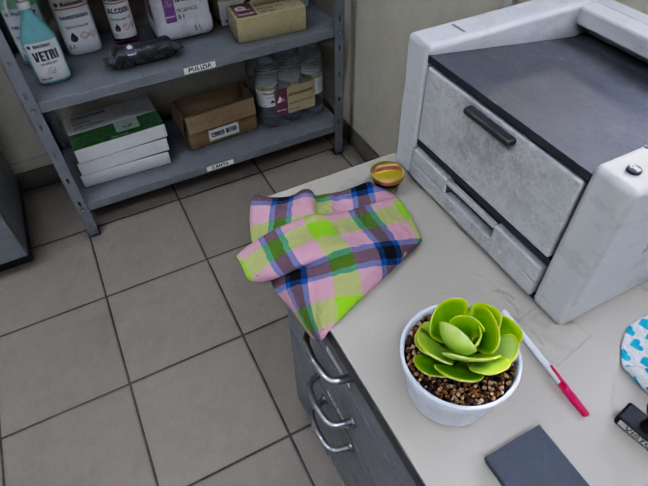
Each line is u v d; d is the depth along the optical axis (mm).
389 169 770
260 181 1953
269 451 1257
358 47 1771
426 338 506
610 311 640
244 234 1764
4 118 1740
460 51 684
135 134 1689
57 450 1270
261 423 1306
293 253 685
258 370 1409
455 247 718
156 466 1238
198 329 1504
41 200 1905
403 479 676
